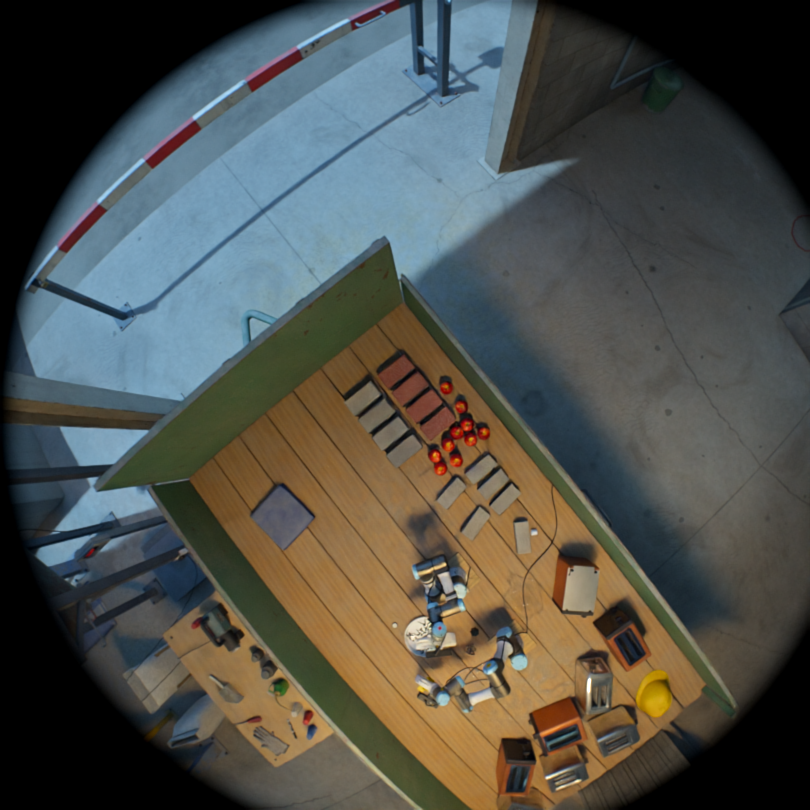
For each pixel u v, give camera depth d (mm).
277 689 2042
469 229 3154
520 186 3177
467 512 2167
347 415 2203
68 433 3068
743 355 3083
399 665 2116
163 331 3116
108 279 3150
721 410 3055
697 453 3035
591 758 2070
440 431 2135
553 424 3055
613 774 2671
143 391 3086
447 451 2188
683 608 2959
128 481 1638
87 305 2683
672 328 3098
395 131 3215
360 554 2156
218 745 2883
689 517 3004
